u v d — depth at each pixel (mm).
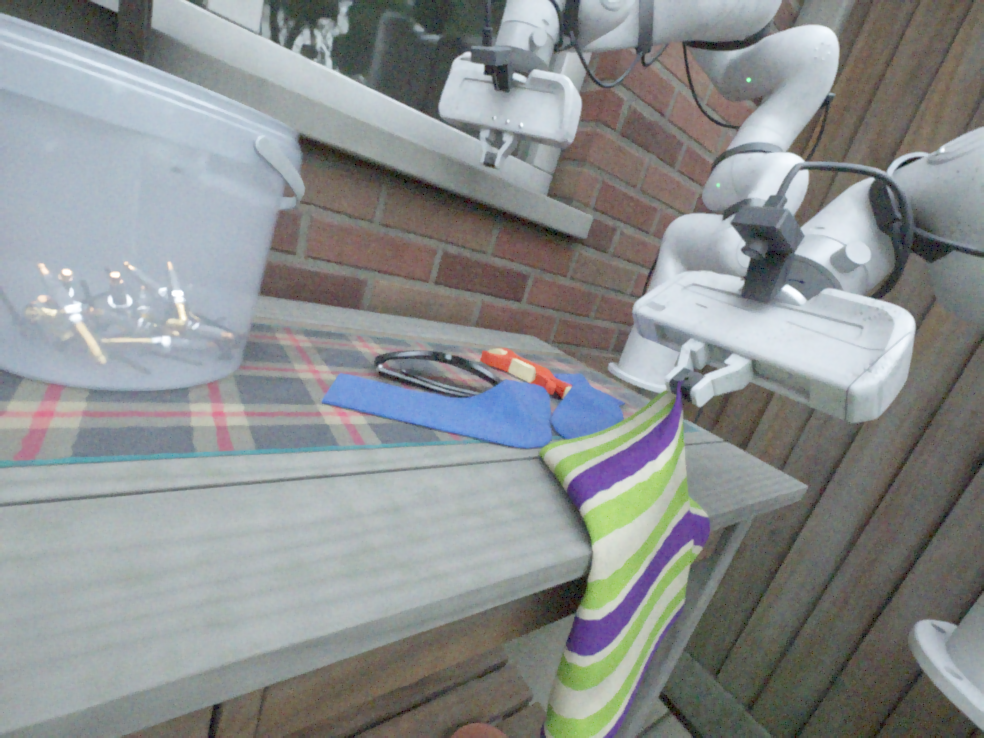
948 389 841
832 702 937
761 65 702
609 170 920
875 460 913
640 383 792
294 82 634
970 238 303
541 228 881
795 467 1020
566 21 569
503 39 564
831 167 315
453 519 279
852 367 278
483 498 312
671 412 335
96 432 256
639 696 639
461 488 315
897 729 857
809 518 990
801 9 1046
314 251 662
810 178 1038
